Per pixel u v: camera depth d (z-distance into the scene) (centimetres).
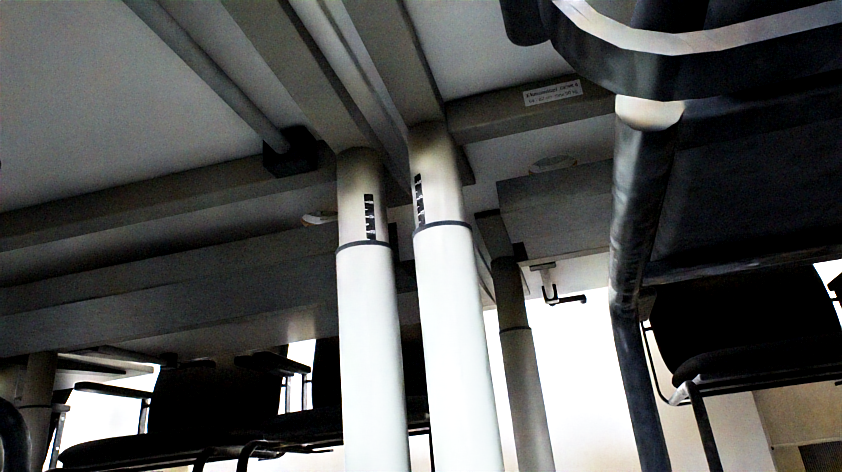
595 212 91.0
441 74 71.2
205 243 107.8
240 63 64.6
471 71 71.3
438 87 73.5
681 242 40.4
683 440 186.8
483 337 64.4
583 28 18.9
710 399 179.5
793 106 23.0
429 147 72.4
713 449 115.1
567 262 148.3
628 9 64.2
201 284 99.7
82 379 195.7
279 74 63.0
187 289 101.2
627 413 262.2
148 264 100.5
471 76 72.2
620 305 48.0
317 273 100.8
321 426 136.5
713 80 19.0
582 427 264.9
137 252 108.2
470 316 64.1
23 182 82.0
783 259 42.5
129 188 84.0
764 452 162.9
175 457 153.7
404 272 110.1
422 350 181.4
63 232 86.3
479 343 63.4
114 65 62.7
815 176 32.6
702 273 43.6
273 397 183.0
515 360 119.5
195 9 56.9
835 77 22.2
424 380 175.9
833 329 152.4
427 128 73.5
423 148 72.6
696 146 25.2
